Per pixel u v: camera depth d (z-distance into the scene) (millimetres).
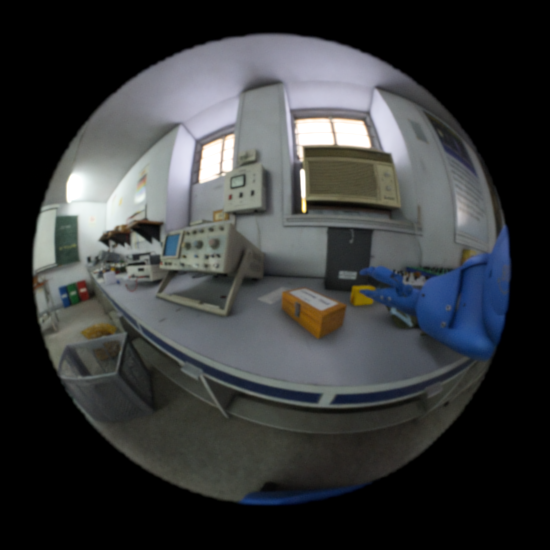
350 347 187
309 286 545
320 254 669
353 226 580
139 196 1021
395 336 183
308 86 415
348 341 203
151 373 565
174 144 754
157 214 956
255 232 738
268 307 362
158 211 945
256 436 331
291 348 202
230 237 333
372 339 194
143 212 1005
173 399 443
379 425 223
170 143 771
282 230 696
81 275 1139
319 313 221
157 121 528
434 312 75
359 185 584
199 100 484
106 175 818
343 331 235
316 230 649
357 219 567
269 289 516
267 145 602
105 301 940
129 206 1135
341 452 190
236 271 384
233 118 771
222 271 317
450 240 388
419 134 265
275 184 650
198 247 337
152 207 967
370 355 158
